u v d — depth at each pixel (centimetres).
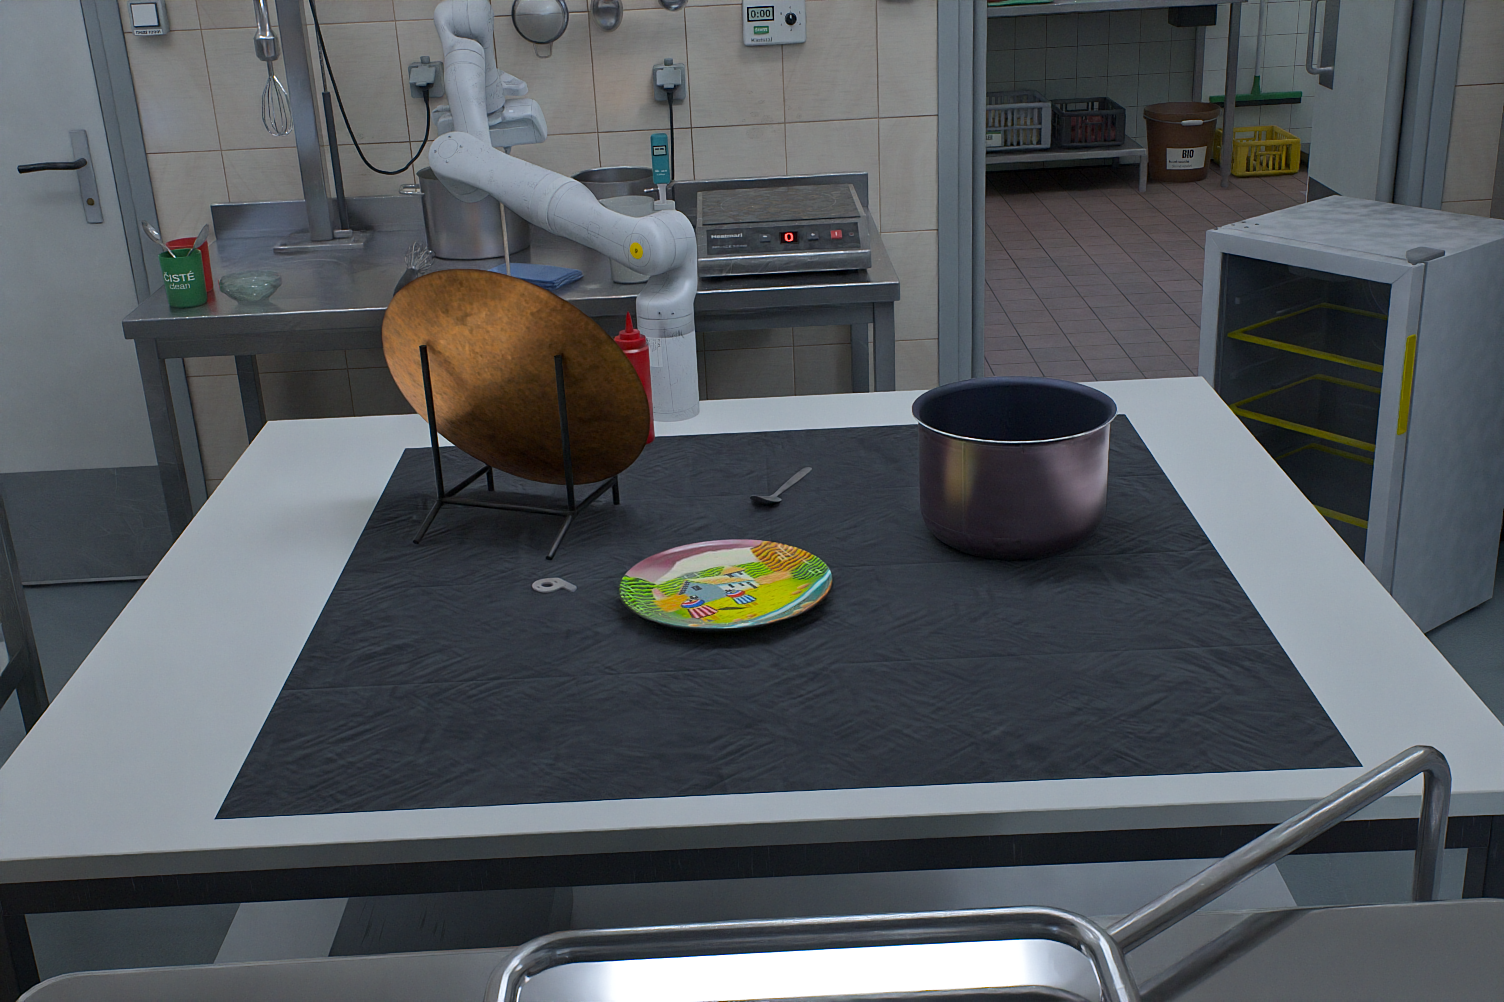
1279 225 362.1
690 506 241.3
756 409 279.8
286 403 411.7
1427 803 137.6
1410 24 391.0
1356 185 418.5
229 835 167.2
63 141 387.9
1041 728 178.8
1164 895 117.4
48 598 422.5
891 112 389.1
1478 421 357.1
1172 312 610.0
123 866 165.8
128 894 168.2
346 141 388.8
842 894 251.4
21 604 298.8
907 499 239.9
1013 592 210.0
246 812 170.8
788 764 174.4
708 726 182.4
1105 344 578.3
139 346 332.4
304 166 373.3
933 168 394.1
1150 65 838.6
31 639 302.3
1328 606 202.6
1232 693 183.9
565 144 390.1
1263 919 121.4
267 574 226.1
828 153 392.3
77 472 417.3
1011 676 189.8
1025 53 835.0
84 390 409.8
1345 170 425.3
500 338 223.6
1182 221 739.2
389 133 388.4
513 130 316.5
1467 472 360.1
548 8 369.8
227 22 378.7
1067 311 617.8
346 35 380.2
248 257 373.0
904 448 259.2
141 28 374.9
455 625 208.6
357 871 167.6
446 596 216.7
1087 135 801.0
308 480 258.6
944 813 164.8
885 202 396.8
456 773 175.8
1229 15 830.8
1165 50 836.2
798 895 251.7
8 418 411.9
